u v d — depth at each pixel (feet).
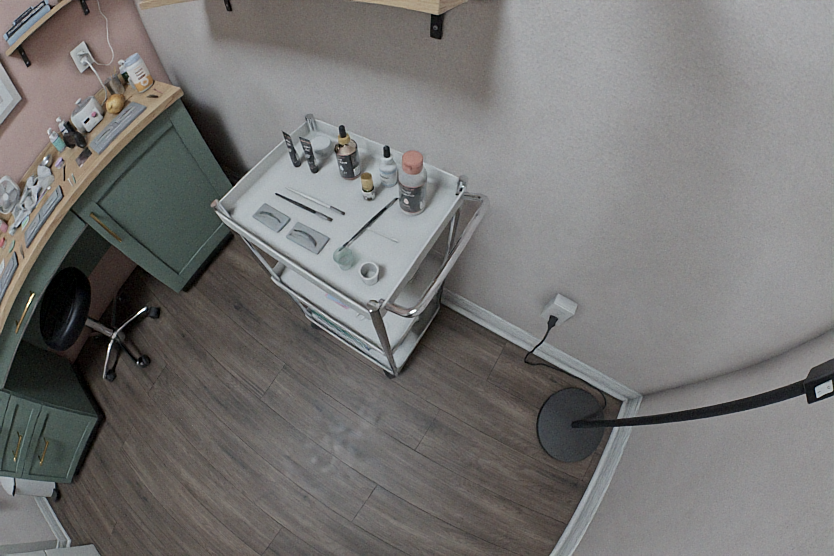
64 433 2.422
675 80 1.004
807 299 1.105
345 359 4.011
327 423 3.636
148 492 2.921
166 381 3.717
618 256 2.064
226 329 4.125
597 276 2.361
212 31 2.265
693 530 1.403
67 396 2.710
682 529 1.525
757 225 1.168
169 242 3.581
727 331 1.839
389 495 3.261
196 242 4.032
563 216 2.098
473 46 1.459
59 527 1.955
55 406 2.289
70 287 2.632
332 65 2.056
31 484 1.791
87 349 3.780
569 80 1.335
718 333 1.922
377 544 2.966
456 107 1.862
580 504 3.121
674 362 2.572
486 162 2.109
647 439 2.867
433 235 1.840
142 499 2.846
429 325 4.239
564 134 1.603
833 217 0.711
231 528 2.894
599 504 2.888
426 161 2.430
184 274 4.029
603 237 2.020
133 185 2.741
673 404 2.774
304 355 4.014
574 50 1.196
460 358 4.044
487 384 3.893
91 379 3.559
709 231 1.435
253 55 2.337
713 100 0.940
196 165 3.448
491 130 1.867
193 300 4.300
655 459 2.520
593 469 3.344
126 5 2.159
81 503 2.472
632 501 2.410
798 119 0.644
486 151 2.029
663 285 1.984
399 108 2.112
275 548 2.839
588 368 3.705
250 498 3.123
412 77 1.832
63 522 2.093
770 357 1.639
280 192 2.131
